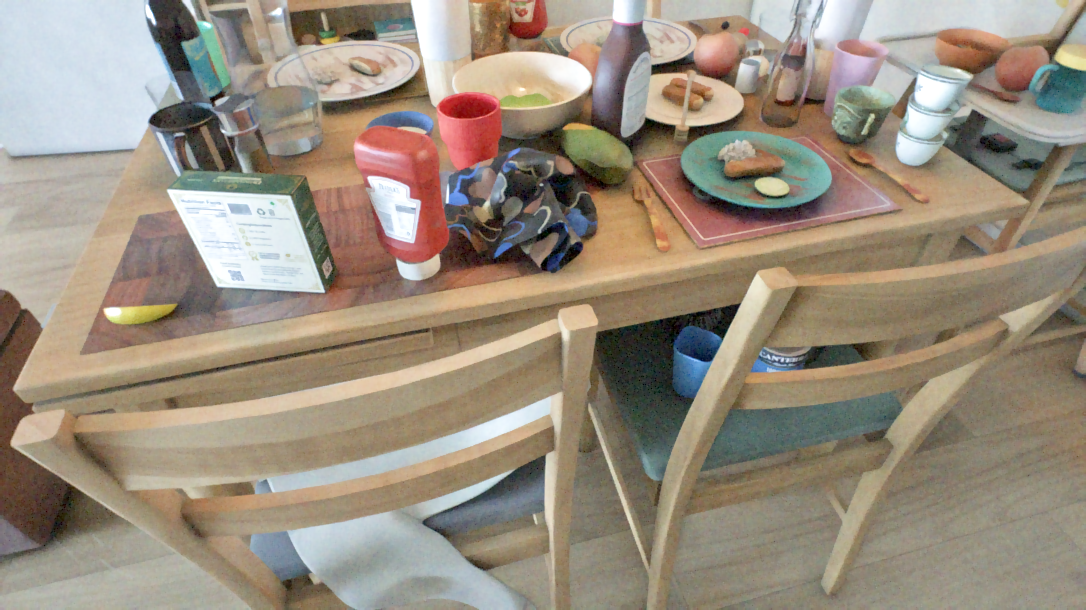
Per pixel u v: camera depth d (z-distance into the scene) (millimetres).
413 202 601
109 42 2170
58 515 1274
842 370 625
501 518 794
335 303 652
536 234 669
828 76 981
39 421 383
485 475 578
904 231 756
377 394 417
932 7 1936
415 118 908
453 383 437
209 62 990
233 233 616
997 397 1478
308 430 422
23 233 2033
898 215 766
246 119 769
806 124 953
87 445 403
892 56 1214
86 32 2139
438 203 628
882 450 884
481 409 471
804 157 837
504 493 804
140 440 402
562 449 599
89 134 2387
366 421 432
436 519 778
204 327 627
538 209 692
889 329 538
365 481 535
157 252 723
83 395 602
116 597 1148
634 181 833
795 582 1155
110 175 2309
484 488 789
